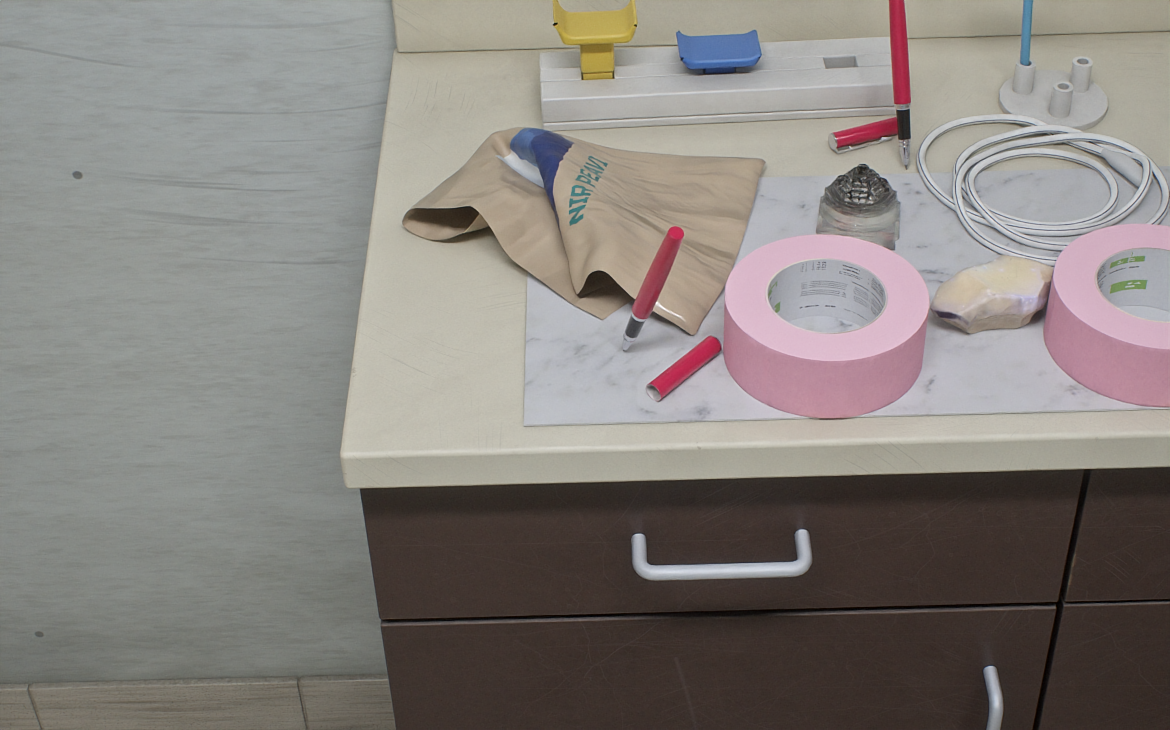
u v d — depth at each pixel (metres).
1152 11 1.533
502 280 1.318
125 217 1.677
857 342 1.179
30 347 1.775
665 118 1.455
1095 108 1.453
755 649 1.344
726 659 1.350
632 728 1.401
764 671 1.360
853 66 1.483
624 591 1.302
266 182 1.654
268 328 1.763
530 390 1.225
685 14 1.529
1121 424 1.190
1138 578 1.300
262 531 1.940
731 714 1.391
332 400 1.823
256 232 1.690
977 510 1.254
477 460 1.191
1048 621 1.328
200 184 1.655
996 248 1.320
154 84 1.587
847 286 1.253
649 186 1.374
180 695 2.095
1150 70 1.503
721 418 1.200
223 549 1.957
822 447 1.187
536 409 1.211
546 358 1.249
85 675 2.086
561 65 1.474
